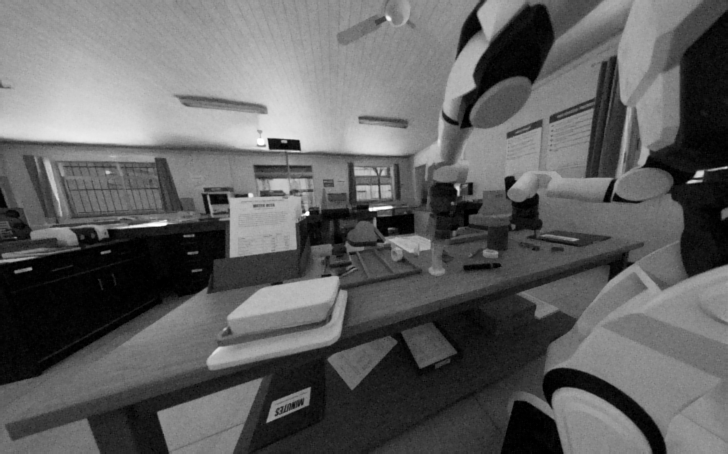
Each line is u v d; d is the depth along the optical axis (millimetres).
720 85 182
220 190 5262
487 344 850
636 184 396
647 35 216
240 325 289
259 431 558
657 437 259
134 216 4930
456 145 354
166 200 5004
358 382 700
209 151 5308
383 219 3232
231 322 287
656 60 212
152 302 1767
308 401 636
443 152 388
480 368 735
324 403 635
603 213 2223
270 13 1612
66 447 732
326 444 527
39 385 1007
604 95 2019
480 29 238
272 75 2384
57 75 2203
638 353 270
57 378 1045
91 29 1674
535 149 2877
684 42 192
